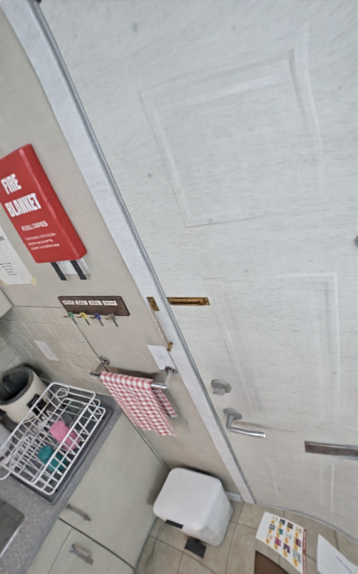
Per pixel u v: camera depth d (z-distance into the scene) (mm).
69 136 572
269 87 397
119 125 532
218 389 901
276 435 968
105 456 1210
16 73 537
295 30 348
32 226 747
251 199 520
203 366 891
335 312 587
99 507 1155
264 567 1293
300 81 374
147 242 678
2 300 1119
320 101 382
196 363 896
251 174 491
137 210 635
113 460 1249
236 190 518
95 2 418
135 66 450
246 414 959
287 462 1063
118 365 1108
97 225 709
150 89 466
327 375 705
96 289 870
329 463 962
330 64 352
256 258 589
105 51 450
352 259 510
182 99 461
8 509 971
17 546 880
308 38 348
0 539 914
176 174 546
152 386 938
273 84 392
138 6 398
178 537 1487
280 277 590
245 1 353
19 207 722
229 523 1473
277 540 1343
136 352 999
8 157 633
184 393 1037
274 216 522
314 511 1302
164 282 737
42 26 465
